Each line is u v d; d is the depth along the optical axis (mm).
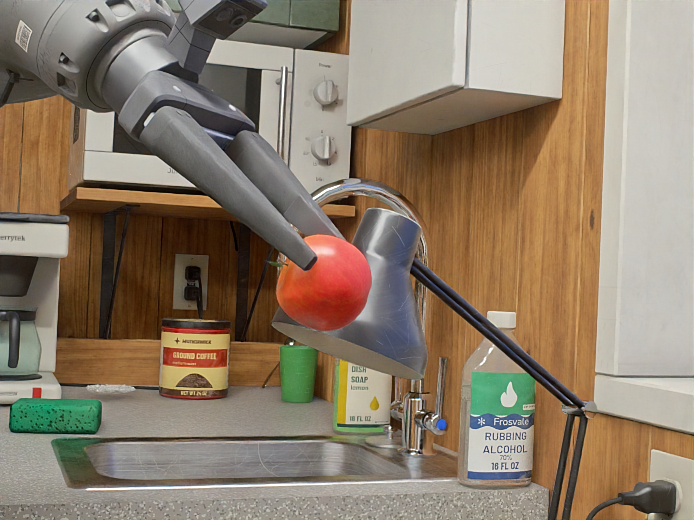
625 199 1063
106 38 676
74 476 1103
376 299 816
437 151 1519
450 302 922
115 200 1674
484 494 1142
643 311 1070
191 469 1374
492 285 1335
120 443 1347
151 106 630
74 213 2042
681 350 1086
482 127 1383
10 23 696
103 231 2057
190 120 637
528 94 1172
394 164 1678
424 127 1455
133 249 2080
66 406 1403
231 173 619
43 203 2022
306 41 1997
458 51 1143
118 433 1432
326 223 685
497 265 1325
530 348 1234
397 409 1396
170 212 1926
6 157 1997
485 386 1149
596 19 1131
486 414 1149
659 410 986
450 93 1192
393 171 1680
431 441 1344
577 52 1163
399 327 812
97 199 1664
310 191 1791
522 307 1257
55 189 2030
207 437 1411
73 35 674
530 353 1233
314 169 1793
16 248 1637
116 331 2069
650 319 1073
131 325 2079
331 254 624
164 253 2101
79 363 2010
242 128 726
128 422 1541
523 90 1169
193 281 2113
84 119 1695
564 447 999
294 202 693
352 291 626
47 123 2024
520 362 966
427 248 1347
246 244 2154
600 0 1125
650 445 1008
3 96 769
